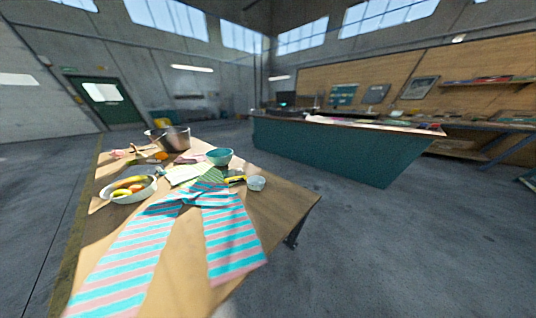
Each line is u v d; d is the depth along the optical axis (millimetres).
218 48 5813
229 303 733
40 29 3179
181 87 5594
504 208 1318
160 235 441
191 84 5783
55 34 3325
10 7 2868
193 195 592
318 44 6025
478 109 2080
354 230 1123
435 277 826
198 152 1124
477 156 2064
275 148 2559
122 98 4711
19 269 895
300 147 2140
